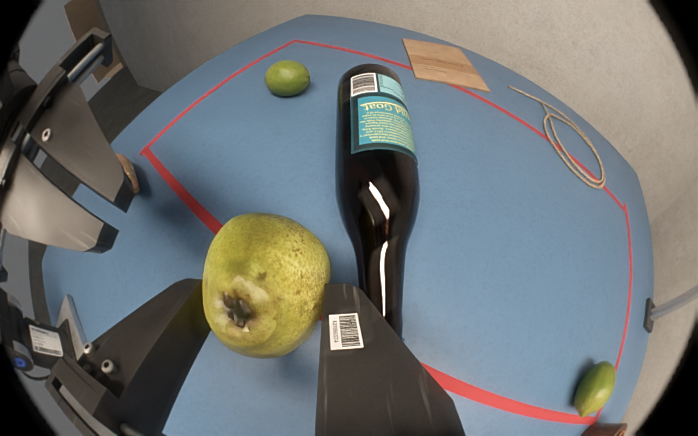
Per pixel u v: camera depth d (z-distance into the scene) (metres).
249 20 0.795
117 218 0.223
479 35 0.461
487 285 0.182
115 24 1.200
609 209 0.213
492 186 0.235
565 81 0.381
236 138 0.278
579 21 0.207
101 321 0.150
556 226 0.206
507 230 0.208
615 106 0.284
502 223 0.212
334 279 0.191
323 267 0.093
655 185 0.249
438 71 0.354
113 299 0.168
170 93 0.374
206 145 0.276
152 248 0.203
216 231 0.214
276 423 0.127
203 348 0.157
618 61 0.182
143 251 0.201
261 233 0.081
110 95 2.738
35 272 0.850
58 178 1.655
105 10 0.950
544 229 0.205
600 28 0.164
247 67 0.385
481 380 0.139
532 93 0.357
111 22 1.182
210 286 0.067
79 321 0.139
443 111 0.298
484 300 0.175
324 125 0.282
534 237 0.202
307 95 0.318
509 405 0.119
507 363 0.143
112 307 0.163
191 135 0.290
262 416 0.130
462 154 0.258
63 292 0.154
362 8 0.573
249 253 0.072
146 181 0.252
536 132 0.288
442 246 0.203
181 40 1.114
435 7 0.461
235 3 0.719
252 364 0.154
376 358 0.056
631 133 0.275
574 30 0.242
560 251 0.191
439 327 0.168
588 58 0.268
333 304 0.080
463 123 0.287
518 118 0.303
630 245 0.176
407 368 0.052
